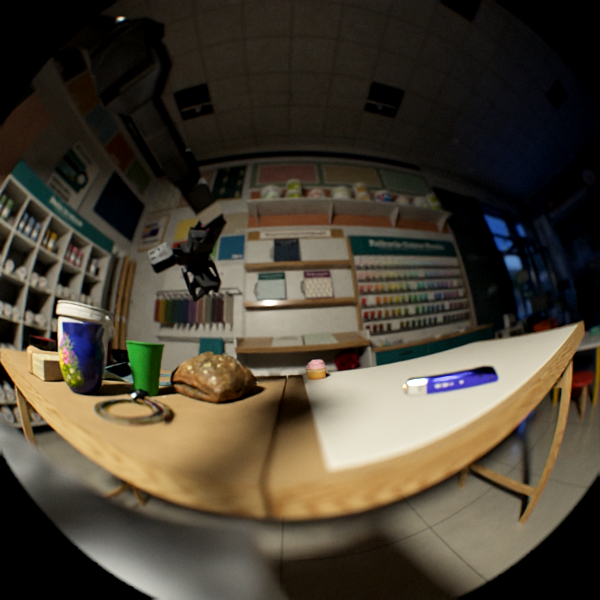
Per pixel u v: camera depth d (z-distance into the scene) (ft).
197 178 0.743
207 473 0.300
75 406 0.328
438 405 0.617
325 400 1.011
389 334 6.943
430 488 1.650
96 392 0.567
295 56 4.327
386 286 7.499
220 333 6.582
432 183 9.961
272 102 6.749
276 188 7.507
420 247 7.992
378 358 5.405
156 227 7.710
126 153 5.437
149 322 6.468
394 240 7.968
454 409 0.525
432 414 0.553
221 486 0.280
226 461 0.376
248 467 0.361
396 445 0.415
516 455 1.192
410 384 0.842
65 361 0.424
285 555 0.771
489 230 9.409
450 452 0.325
